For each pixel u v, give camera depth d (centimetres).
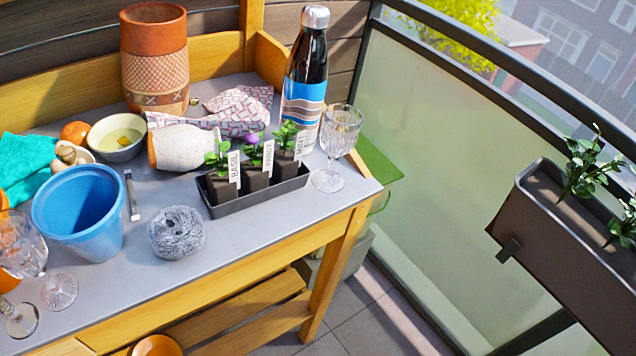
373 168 100.1
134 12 49.8
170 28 47.2
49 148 44.9
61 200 36.2
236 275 49.7
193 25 66.9
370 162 101.8
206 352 82.8
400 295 139.9
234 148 58.8
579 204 60.3
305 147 58.0
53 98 53.3
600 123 54.3
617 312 44.9
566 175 57.2
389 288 141.7
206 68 72.1
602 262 45.4
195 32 68.3
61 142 39.3
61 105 55.3
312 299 92.7
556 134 64.4
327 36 92.6
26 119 51.6
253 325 91.2
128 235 42.4
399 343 123.6
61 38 51.1
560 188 63.0
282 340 118.1
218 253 43.4
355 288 139.5
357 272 145.5
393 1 86.0
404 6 83.8
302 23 44.1
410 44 89.1
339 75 107.0
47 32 48.0
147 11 51.7
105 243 35.6
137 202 46.7
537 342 81.7
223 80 75.1
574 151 53.4
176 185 50.5
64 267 36.6
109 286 36.6
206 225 46.2
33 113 52.0
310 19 43.0
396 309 134.7
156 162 47.4
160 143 46.7
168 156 47.2
